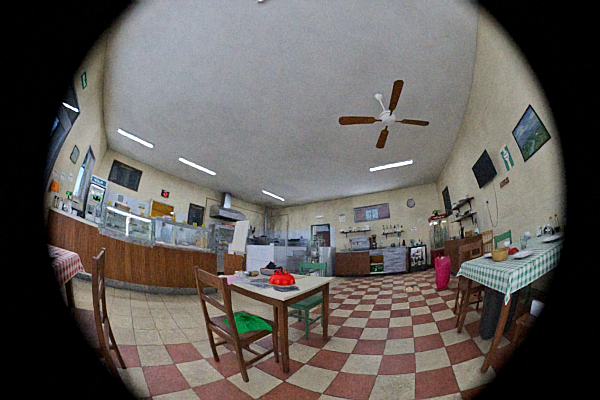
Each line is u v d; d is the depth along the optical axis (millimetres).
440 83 1267
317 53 1311
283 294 909
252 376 576
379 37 961
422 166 3696
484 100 826
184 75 1250
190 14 440
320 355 951
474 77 777
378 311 1836
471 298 979
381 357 751
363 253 4983
